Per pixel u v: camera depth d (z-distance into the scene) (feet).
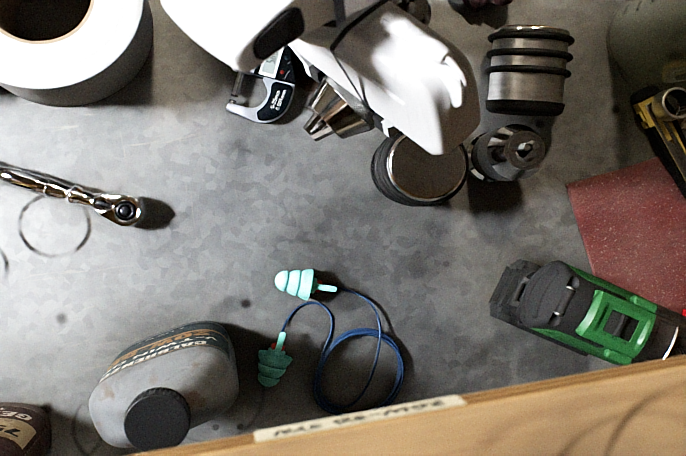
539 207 2.605
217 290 2.457
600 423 1.124
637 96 2.606
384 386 2.535
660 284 2.660
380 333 2.487
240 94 2.462
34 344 2.381
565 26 2.612
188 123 2.440
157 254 2.430
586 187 2.618
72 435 2.399
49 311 2.386
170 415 1.687
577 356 2.628
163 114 2.429
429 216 2.552
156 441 1.684
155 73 2.425
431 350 2.556
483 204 2.577
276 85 2.422
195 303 2.448
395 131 1.842
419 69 1.452
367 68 1.573
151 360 1.929
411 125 1.596
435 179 2.276
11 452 1.966
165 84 2.429
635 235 2.645
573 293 1.846
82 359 2.401
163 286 2.434
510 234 2.591
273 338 2.483
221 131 2.455
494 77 2.430
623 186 2.635
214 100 2.451
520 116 2.593
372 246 2.526
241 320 2.469
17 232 2.371
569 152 2.618
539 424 1.111
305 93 2.491
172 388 1.798
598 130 2.632
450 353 2.566
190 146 2.442
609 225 2.631
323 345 2.506
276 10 1.310
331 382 2.511
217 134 2.453
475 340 2.577
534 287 1.911
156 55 2.425
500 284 2.547
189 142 2.441
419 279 2.549
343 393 2.517
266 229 2.477
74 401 2.399
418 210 2.546
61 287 2.391
